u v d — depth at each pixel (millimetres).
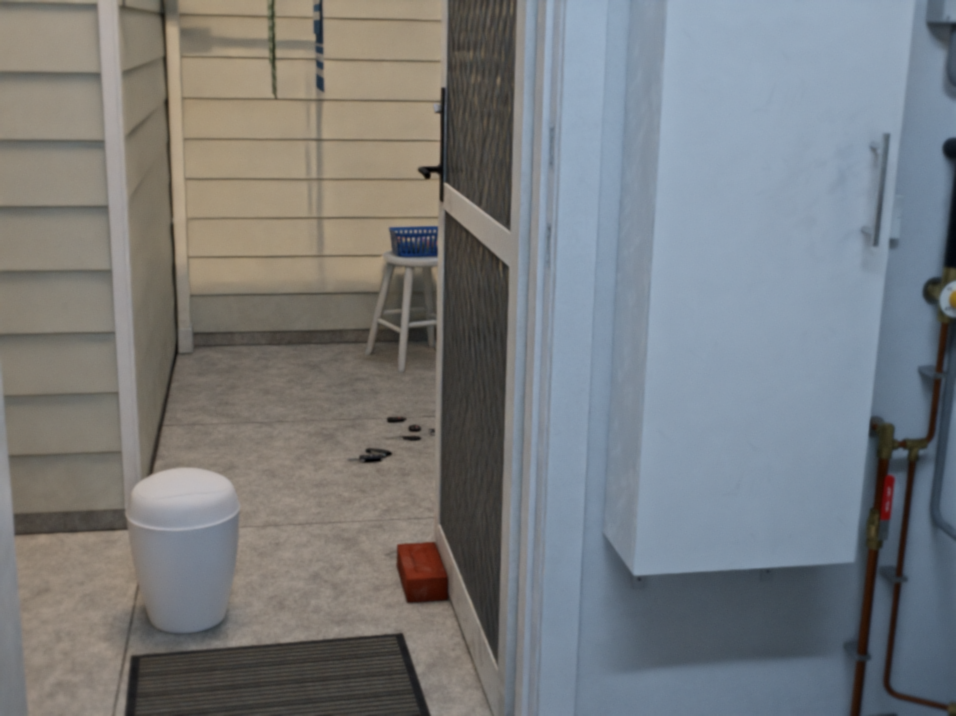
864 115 1832
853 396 1949
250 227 5211
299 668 2627
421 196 5309
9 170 3065
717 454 1931
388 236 5326
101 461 3298
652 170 1819
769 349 1901
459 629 2835
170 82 4882
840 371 1933
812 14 1778
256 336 5335
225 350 5233
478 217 2466
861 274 1898
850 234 1877
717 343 1883
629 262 1940
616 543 2049
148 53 4060
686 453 1921
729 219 1835
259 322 5316
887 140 1802
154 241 4150
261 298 5297
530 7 2010
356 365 5047
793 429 1944
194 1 4937
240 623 2838
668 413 1898
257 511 3498
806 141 1826
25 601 2921
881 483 2146
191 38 4972
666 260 1833
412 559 3064
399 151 5244
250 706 2475
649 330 1857
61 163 3085
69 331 3188
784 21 1773
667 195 1808
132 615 2864
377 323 5164
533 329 2072
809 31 1784
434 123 5238
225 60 5022
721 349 1886
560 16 1892
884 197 1872
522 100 2053
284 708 2471
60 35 3008
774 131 1813
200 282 5227
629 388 1956
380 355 5212
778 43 1780
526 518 2162
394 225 5322
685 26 1749
